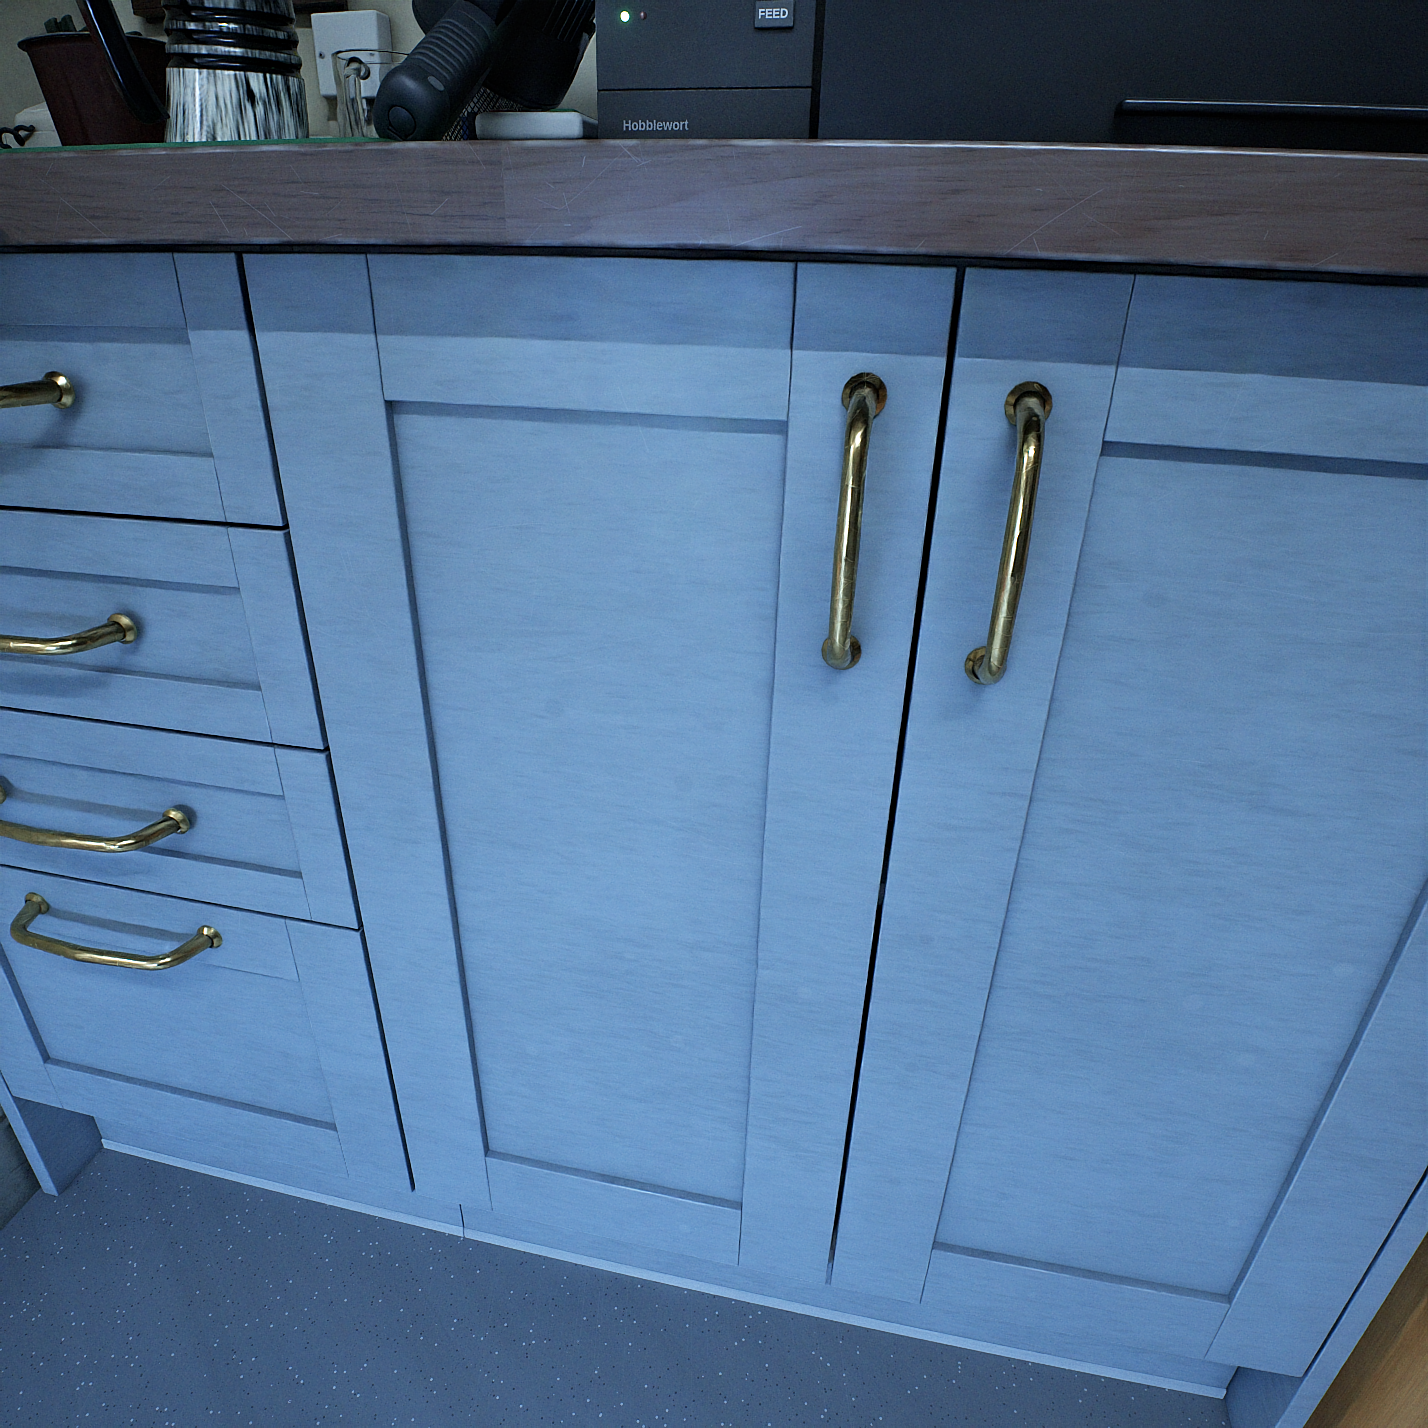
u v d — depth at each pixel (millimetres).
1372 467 405
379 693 564
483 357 460
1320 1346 651
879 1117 633
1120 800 501
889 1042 601
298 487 514
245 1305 848
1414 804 467
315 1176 929
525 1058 694
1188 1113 586
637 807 571
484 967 661
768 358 432
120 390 519
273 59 537
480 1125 731
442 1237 915
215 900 679
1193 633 454
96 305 491
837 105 373
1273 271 391
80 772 662
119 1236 903
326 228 408
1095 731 487
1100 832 512
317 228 409
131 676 601
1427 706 445
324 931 668
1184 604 449
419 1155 765
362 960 673
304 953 683
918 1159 643
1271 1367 666
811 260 422
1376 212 326
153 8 841
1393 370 380
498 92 618
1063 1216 650
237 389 495
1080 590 456
